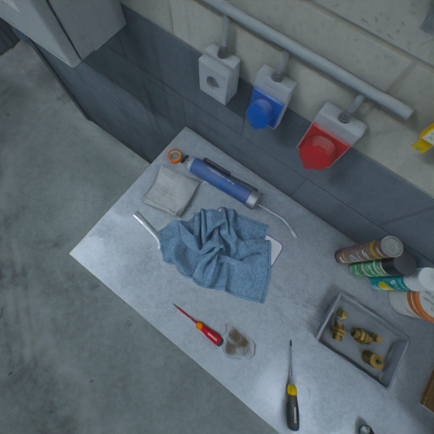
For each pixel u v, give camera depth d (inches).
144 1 22.63
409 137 17.16
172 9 21.32
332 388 28.49
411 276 25.04
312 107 20.26
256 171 35.00
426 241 24.47
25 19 22.51
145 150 63.50
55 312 61.29
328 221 33.48
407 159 18.60
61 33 22.06
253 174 35.29
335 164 23.87
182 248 31.62
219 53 20.42
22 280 63.13
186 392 57.28
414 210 22.21
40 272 63.71
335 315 30.44
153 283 31.20
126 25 27.13
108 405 56.35
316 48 16.32
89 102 60.74
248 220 33.21
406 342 28.55
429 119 15.44
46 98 77.33
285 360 29.17
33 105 76.60
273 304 30.77
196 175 35.11
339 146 19.54
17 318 60.79
